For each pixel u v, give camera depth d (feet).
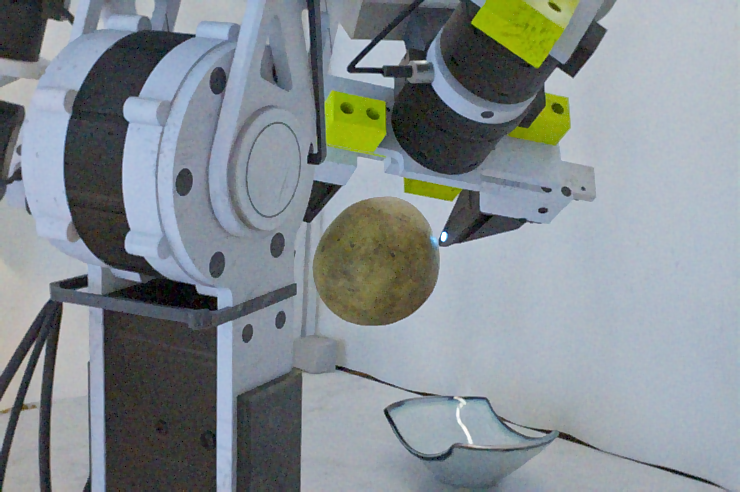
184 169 1.581
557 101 2.724
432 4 2.686
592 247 5.248
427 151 2.600
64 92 1.625
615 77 5.106
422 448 4.921
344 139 2.574
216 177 1.607
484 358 5.603
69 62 1.670
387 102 2.674
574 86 5.222
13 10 2.732
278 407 1.771
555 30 2.226
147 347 1.770
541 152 2.742
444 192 2.677
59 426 5.178
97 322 1.798
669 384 5.069
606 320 5.205
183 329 1.737
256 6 1.621
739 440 4.870
